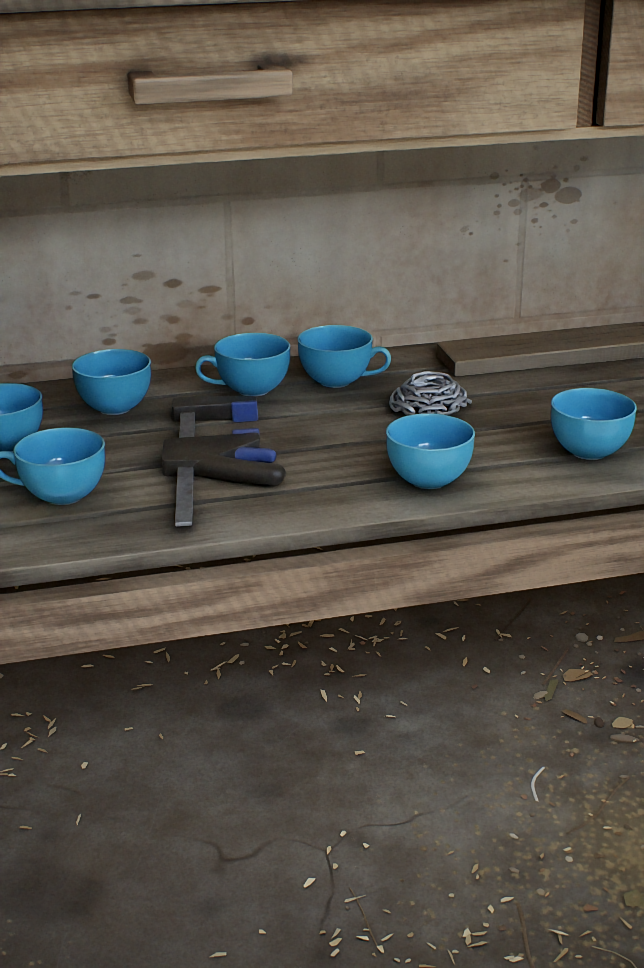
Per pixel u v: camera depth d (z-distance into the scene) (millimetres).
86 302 1932
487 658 1671
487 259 2060
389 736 1531
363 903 1294
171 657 1677
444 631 1724
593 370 1913
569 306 2132
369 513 1526
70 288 1917
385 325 2066
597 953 1234
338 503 1548
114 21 1136
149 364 1765
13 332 1924
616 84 1274
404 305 2060
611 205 2073
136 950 1241
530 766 1480
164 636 1454
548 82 1256
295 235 1967
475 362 1889
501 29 1222
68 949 1242
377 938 1253
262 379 1795
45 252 1885
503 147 1987
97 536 1481
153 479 1607
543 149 2004
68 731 1542
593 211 2069
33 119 1155
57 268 1900
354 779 1463
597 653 1678
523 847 1363
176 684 1625
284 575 1458
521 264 2079
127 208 1887
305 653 1684
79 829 1392
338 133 1228
